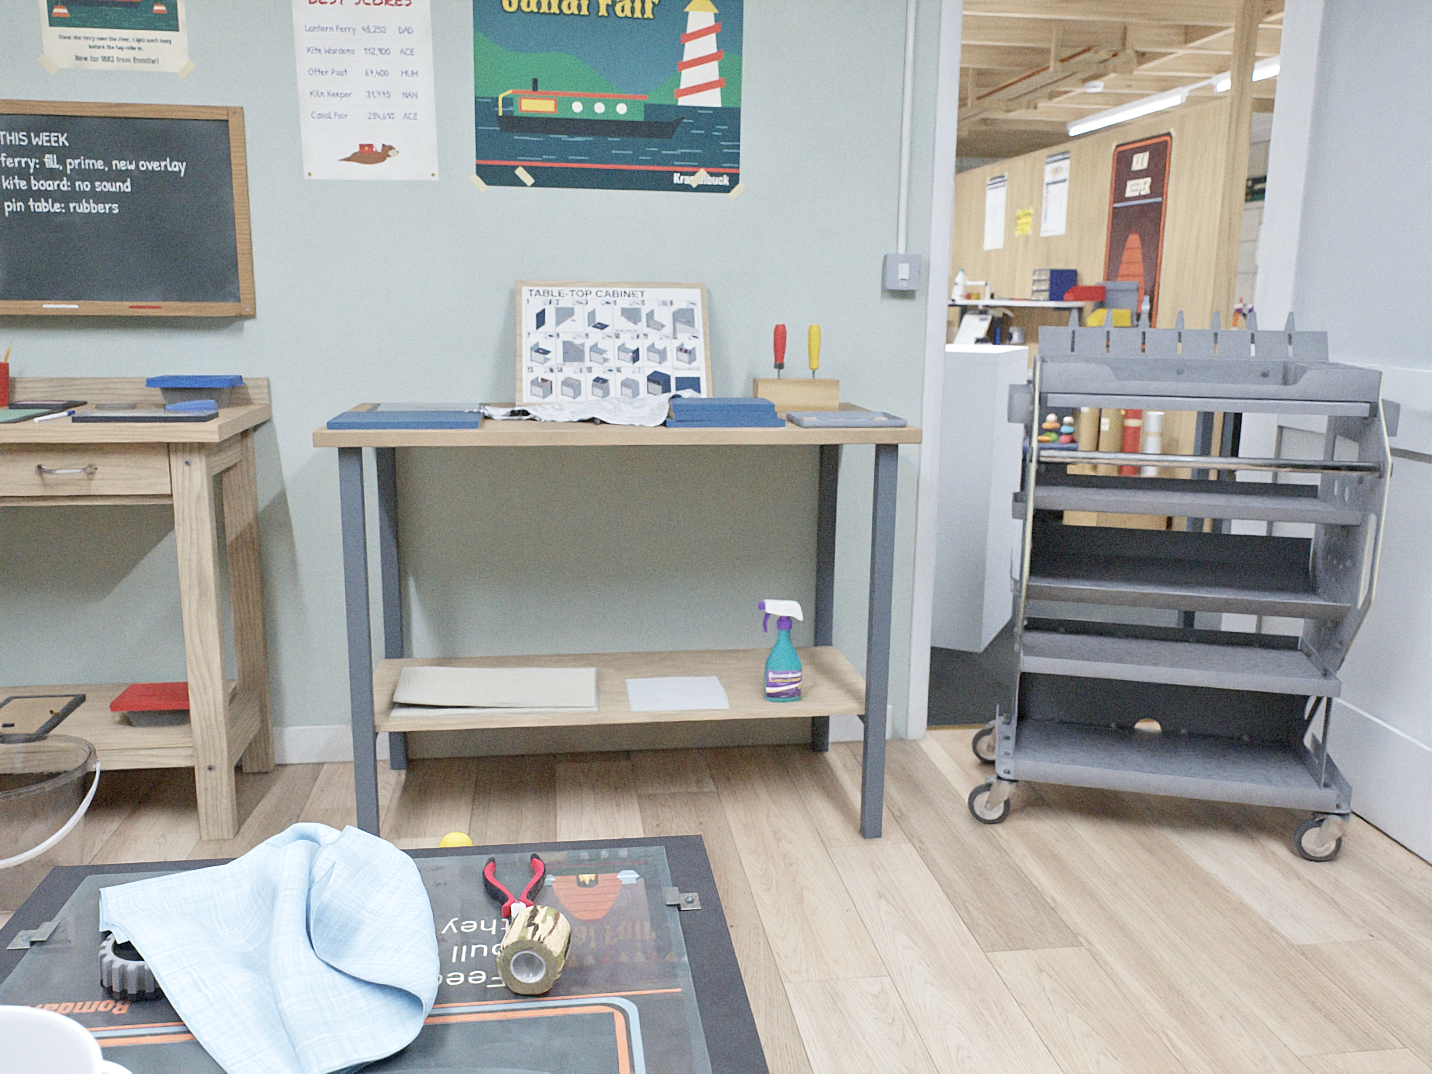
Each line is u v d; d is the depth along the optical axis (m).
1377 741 2.621
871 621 2.470
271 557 2.830
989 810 2.616
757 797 2.761
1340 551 2.496
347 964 0.897
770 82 2.764
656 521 2.938
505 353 2.807
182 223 2.647
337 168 2.675
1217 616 4.383
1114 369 2.748
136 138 2.600
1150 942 2.159
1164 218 5.121
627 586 2.961
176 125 2.605
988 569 3.886
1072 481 2.816
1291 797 2.448
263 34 2.601
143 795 2.736
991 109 7.345
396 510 2.785
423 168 2.700
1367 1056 1.840
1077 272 5.970
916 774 2.905
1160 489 2.767
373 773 2.381
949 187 2.858
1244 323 7.549
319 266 2.713
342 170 2.678
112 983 0.869
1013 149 10.052
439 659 2.834
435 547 2.877
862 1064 1.807
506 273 2.771
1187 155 4.932
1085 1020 1.923
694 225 2.806
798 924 2.207
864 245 2.870
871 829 2.554
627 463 2.899
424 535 2.868
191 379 2.543
